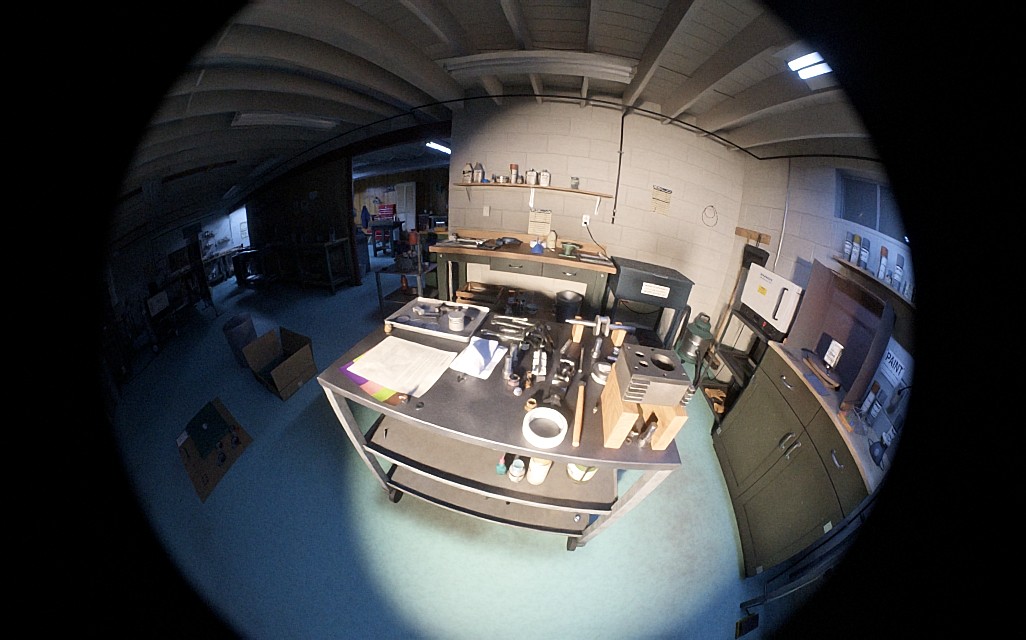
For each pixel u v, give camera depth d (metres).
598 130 1.710
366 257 4.197
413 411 0.523
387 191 6.868
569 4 0.473
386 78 1.172
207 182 1.267
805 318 0.679
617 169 1.846
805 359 0.624
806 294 0.632
